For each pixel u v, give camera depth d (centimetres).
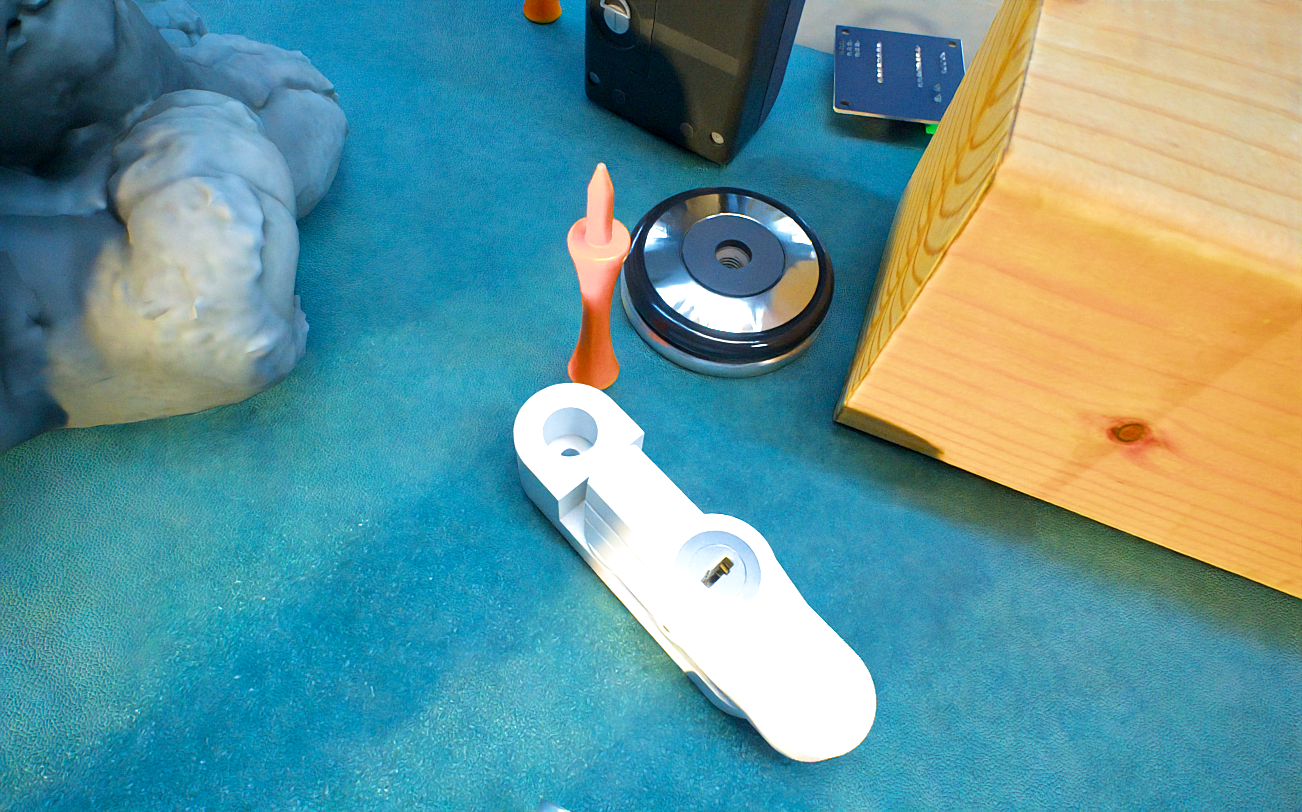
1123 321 13.3
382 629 16.2
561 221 22.0
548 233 21.8
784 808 15.1
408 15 25.9
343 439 18.2
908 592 17.5
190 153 13.9
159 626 15.8
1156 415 14.8
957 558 18.0
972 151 14.7
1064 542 18.4
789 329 19.3
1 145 13.7
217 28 24.8
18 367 14.0
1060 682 16.8
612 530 15.6
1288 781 16.2
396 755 15.0
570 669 16.1
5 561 16.2
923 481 18.9
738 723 15.8
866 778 15.5
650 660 16.3
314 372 19.0
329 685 15.5
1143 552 18.5
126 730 14.8
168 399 15.8
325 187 20.1
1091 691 16.8
